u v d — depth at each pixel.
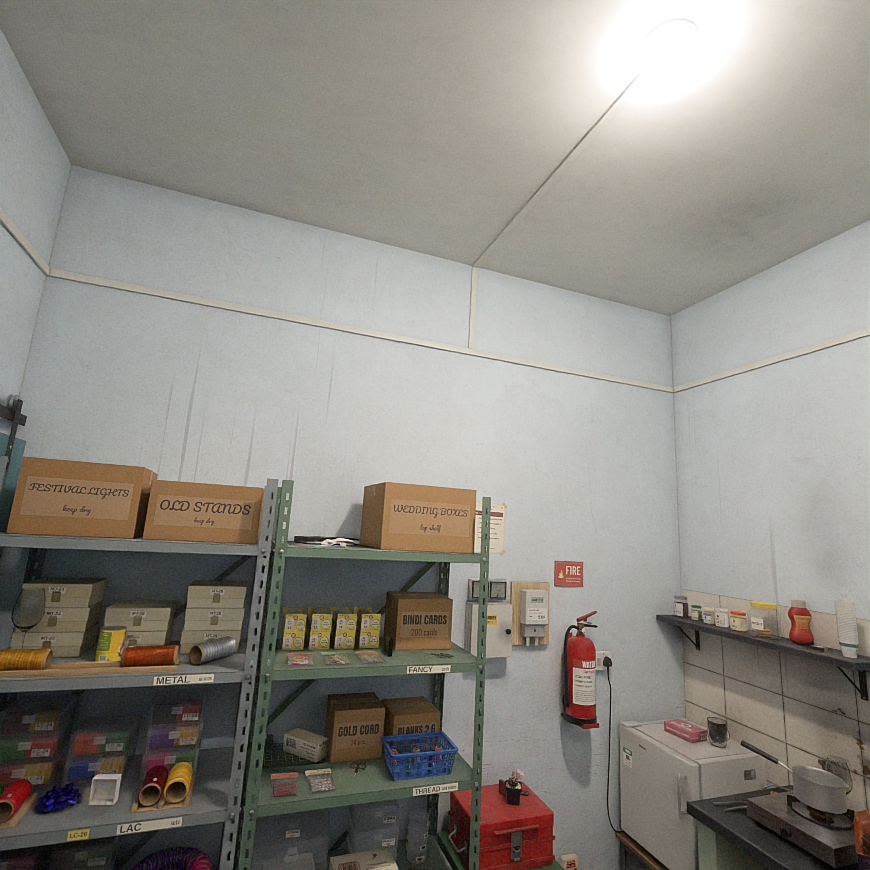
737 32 1.375
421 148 1.865
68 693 1.780
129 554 1.913
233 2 1.375
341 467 2.252
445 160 1.919
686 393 2.935
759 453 2.460
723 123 1.675
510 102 1.643
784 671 2.226
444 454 2.439
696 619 2.547
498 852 1.890
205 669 1.565
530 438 2.625
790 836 1.682
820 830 1.663
